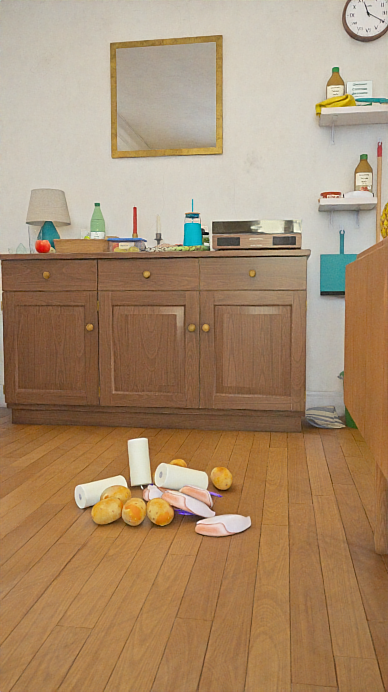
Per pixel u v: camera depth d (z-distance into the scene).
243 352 2.710
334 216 3.055
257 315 2.688
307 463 2.228
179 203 3.172
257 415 2.743
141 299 2.763
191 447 2.469
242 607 1.191
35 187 3.287
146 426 2.845
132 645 1.062
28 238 3.314
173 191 3.172
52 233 3.076
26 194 3.298
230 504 1.786
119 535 1.555
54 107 3.238
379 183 2.978
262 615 1.161
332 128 3.005
